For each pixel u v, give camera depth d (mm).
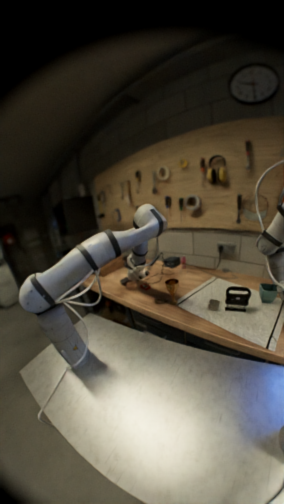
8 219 2304
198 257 1237
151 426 267
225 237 1031
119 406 306
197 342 743
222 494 133
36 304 264
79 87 450
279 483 127
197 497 133
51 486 340
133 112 787
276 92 351
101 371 398
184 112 660
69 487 381
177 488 150
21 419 687
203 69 405
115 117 872
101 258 360
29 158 1103
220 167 779
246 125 553
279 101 384
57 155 1377
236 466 178
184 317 687
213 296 824
